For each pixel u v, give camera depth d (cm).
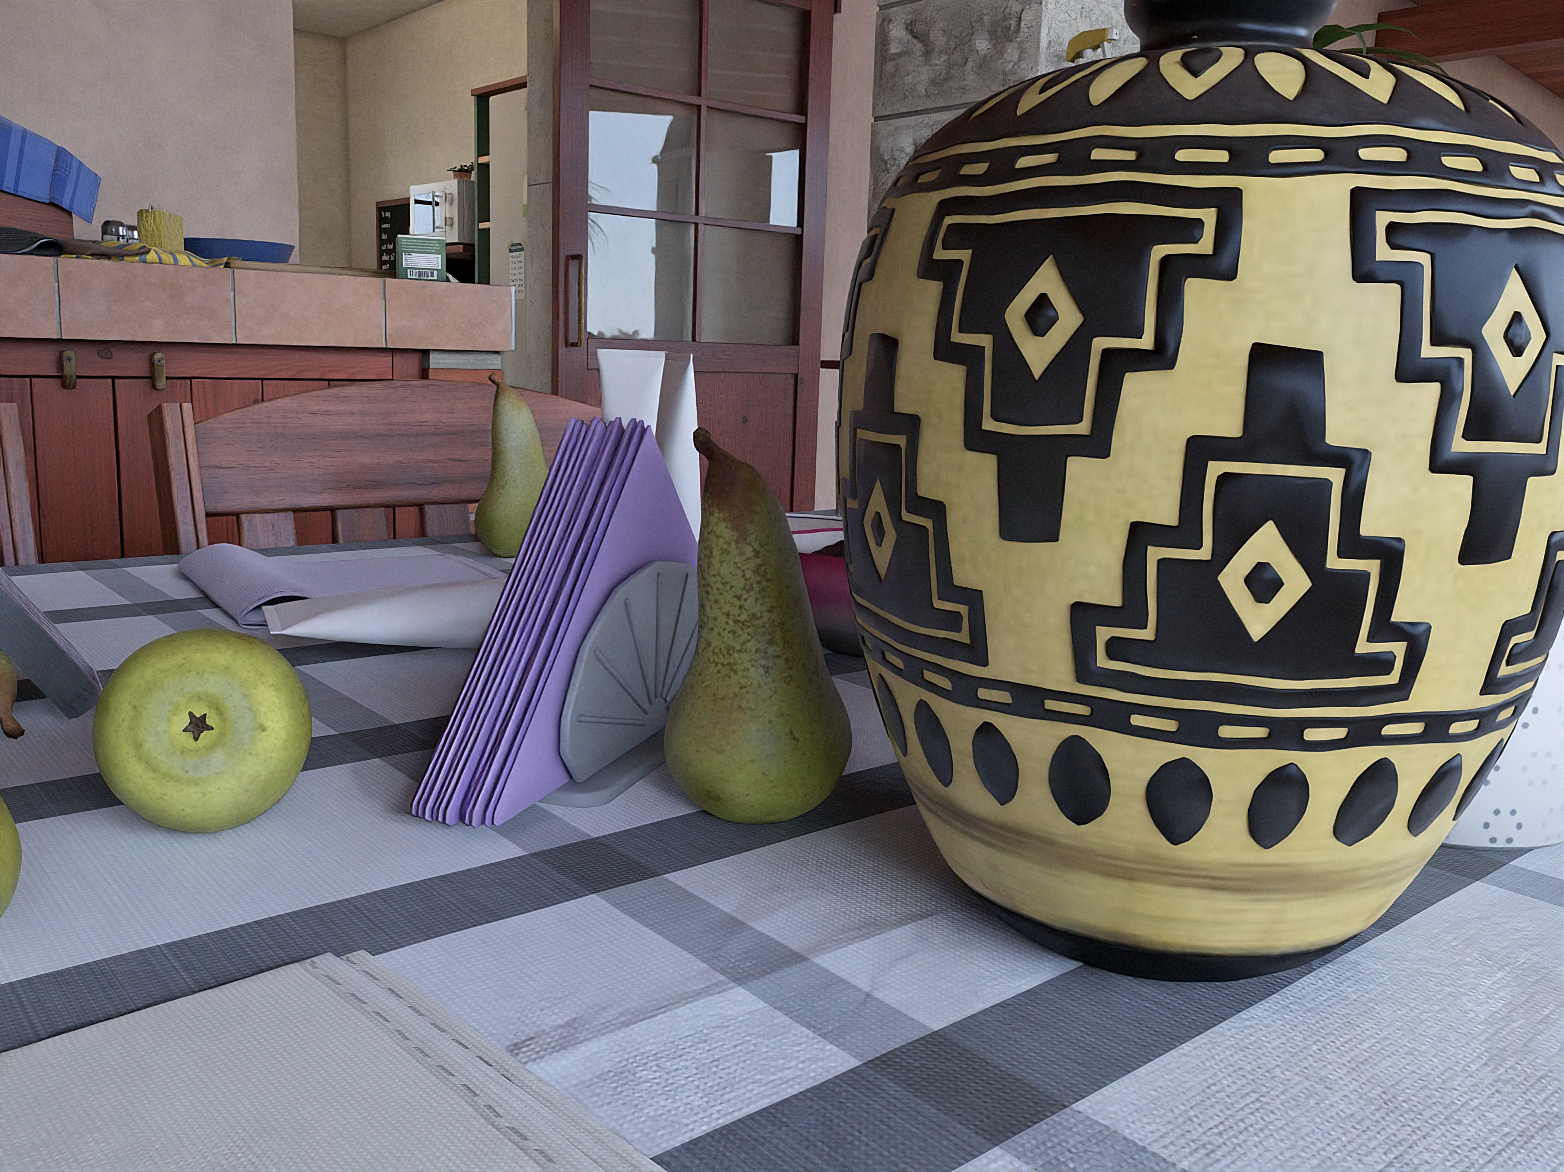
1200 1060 31.5
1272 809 30.1
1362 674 28.7
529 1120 27.6
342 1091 28.4
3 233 163.3
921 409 31.5
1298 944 33.2
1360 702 28.9
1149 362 27.7
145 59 232.3
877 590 34.3
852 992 34.3
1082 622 29.4
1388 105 28.0
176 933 36.2
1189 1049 32.0
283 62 247.3
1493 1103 29.9
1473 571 28.6
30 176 196.7
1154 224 27.6
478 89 525.6
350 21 669.3
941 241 30.9
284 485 105.4
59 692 54.8
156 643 42.4
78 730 53.8
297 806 46.2
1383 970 36.5
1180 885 31.6
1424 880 43.1
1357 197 27.0
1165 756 29.9
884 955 36.4
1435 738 30.0
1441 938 38.7
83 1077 28.6
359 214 715.0
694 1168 26.7
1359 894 32.5
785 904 39.6
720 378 407.1
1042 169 29.3
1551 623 31.2
